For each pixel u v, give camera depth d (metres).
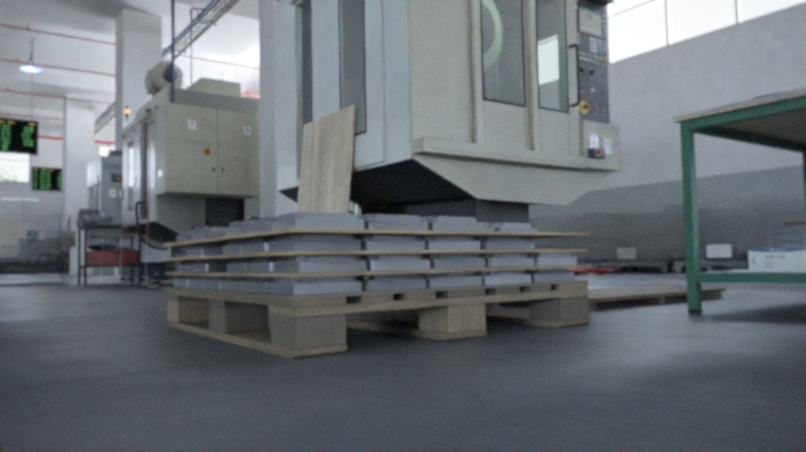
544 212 11.514
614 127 4.013
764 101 2.315
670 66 9.537
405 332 1.966
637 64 9.998
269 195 7.117
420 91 3.225
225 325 1.908
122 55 13.422
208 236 2.144
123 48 13.393
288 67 4.367
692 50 9.257
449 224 1.849
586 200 10.757
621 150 10.211
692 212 2.553
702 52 9.133
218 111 7.209
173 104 6.919
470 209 3.679
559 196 3.798
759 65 8.484
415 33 3.227
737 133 2.801
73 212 19.839
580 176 3.923
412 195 3.805
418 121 3.206
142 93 13.566
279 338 1.590
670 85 9.532
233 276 1.924
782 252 2.621
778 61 8.290
